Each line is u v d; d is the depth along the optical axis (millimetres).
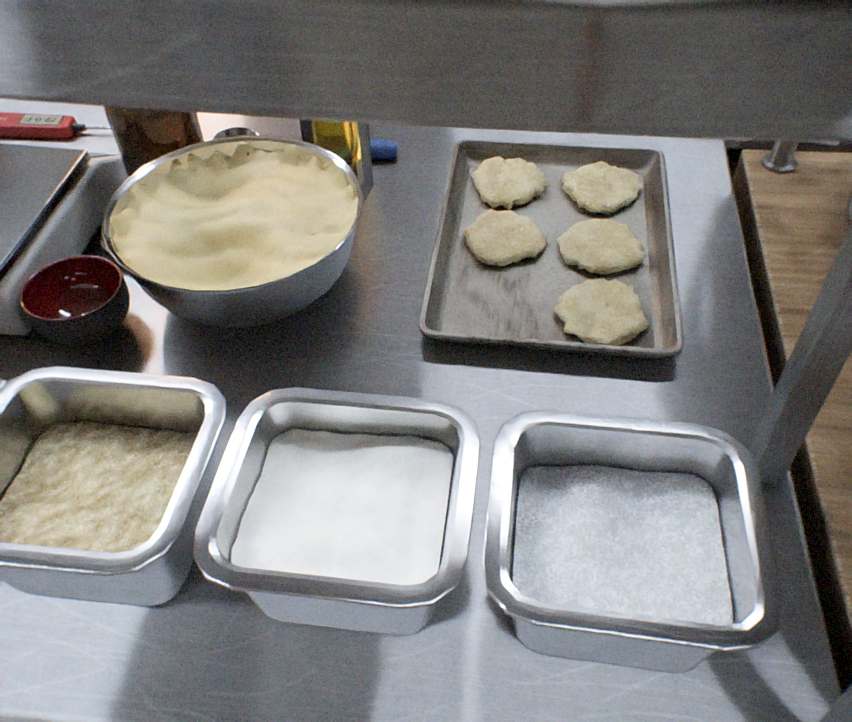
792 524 634
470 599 597
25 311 739
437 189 943
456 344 773
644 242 864
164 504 592
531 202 918
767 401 716
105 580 557
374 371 752
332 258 727
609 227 860
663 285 803
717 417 706
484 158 971
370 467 585
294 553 538
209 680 563
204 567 508
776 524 634
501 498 536
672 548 551
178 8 178
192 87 192
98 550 565
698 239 869
